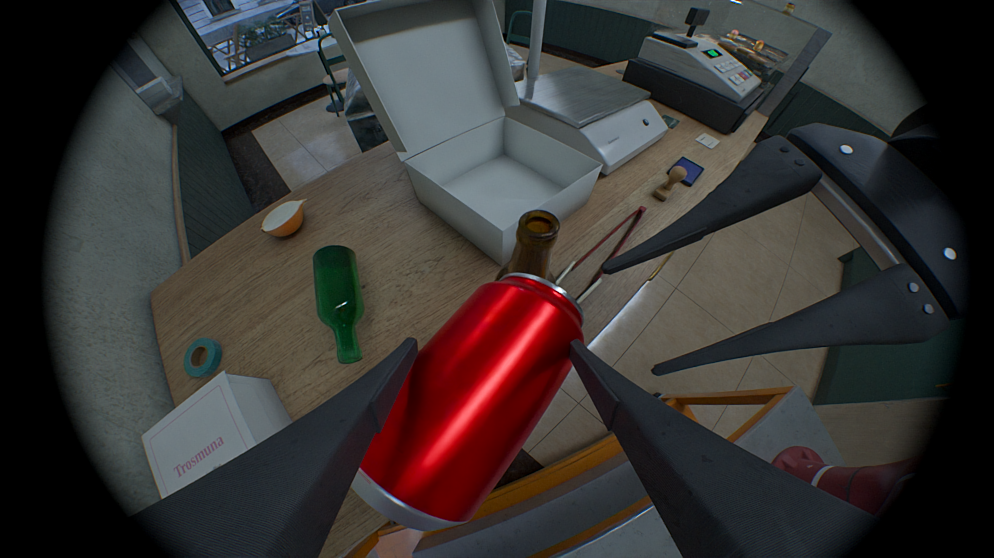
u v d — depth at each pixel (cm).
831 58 143.6
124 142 51.3
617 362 121.9
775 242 163.3
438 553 59.9
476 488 8.0
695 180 52.2
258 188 178.3
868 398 74.9
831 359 114.7
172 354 31.5
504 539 62.9
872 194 6.9
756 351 8.0
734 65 63.1
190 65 154.6
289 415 29.3
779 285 145.1
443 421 8.4
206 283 38.3
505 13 336.1
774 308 136.8
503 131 49.0
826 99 169.8
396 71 31.0
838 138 7.9
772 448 42.0
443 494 7.3
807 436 42.5
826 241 167.9
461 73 36.8
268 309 36.6
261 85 217.3
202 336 33.6
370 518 24.1
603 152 48.1
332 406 5.9
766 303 138.4
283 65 217.8
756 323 131.9
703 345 125.9
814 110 184.8
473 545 61.7
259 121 237.0
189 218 68.9
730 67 61.1
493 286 12.5
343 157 194.2
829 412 86.1
